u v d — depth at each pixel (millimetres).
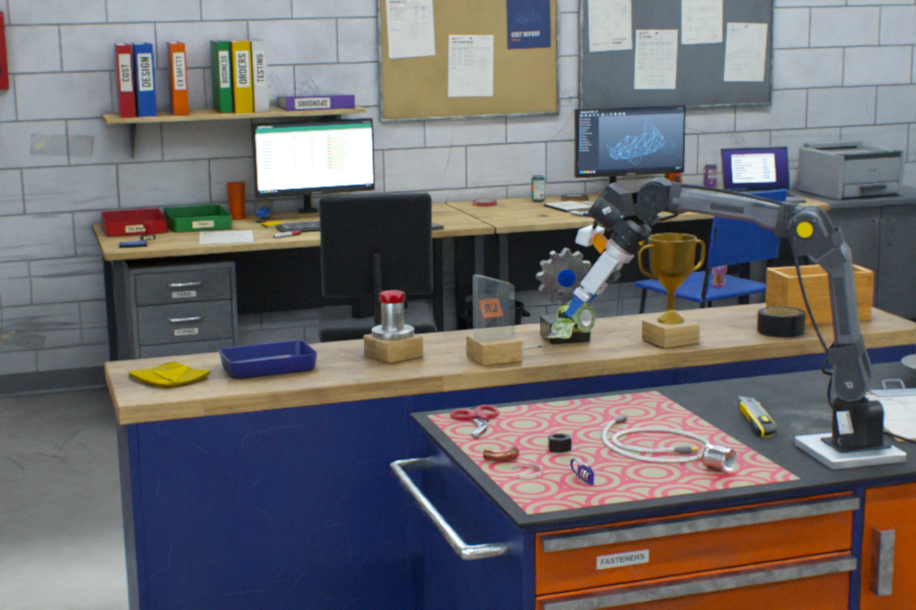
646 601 2431
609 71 6922
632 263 7091
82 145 6271
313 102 6250
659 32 6957
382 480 3187
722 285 6197
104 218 6314
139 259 5954
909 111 7481
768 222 2556
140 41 6256
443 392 3189
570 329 2698
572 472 2536
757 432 2717
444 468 2747
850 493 2511
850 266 2529
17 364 6377
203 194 6471
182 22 6297
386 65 6589
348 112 6288
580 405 2931
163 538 3063
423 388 3170
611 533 2356
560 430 2772
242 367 3158
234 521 3103
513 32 6737
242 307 6548
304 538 3159
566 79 6879
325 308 5920
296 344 3334
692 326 3390
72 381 6463
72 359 6445
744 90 7157
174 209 6397
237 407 3052
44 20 6120
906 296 7134
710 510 2434
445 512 2765
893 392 2963
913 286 7134
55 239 6317
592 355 3320
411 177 6747
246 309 6555
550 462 2590
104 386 6508
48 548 4660
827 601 2543
